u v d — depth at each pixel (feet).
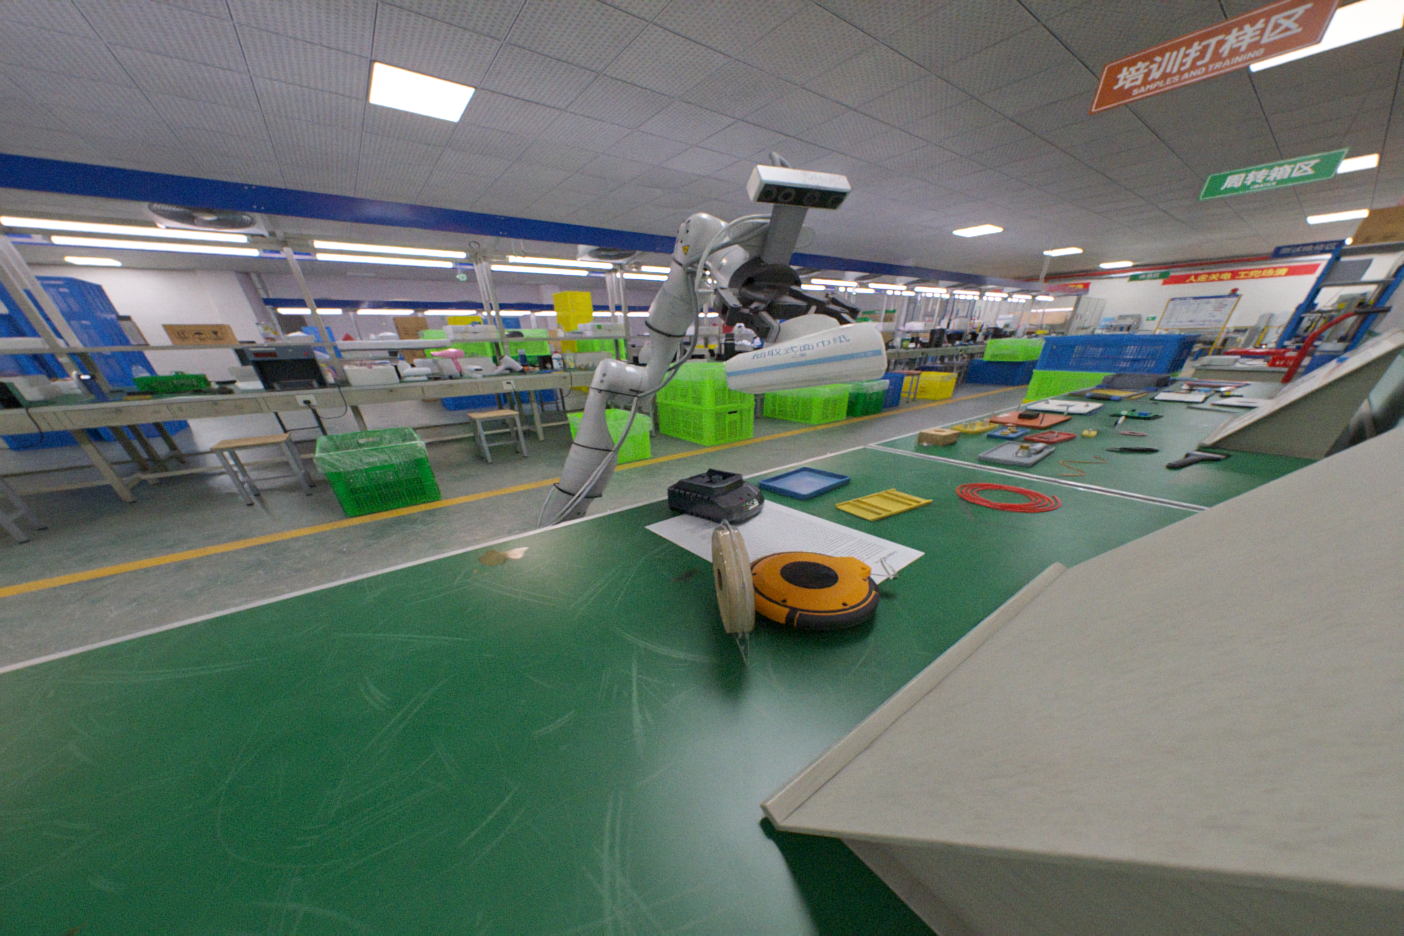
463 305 29.733
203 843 0.794
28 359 12.429
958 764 0.611
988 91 10.298
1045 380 9.944
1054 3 7.552
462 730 1.012
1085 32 8.314
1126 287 42.194
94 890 0.729
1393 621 0.405
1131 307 42.369
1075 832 0.376
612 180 15.542
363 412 18.659
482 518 7.218
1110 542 1.822
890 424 13.781
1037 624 1.078
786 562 1.493
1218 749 0.375
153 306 31.152
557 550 1.864
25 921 0.691
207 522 7.318
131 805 0.863
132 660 1.265
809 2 7.392
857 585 1.348
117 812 0.850
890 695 1.082
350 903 0.704
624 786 0.877
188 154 12.658
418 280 39.235
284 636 1.354
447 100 10.097
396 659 1.244
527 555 1.827
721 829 0.797
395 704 1.089
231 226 8.156
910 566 1.672
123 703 1.112
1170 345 7.649
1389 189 18.773
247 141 11.941
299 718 1.055
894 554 1.762
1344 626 0.436
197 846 0.789
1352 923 0.330
